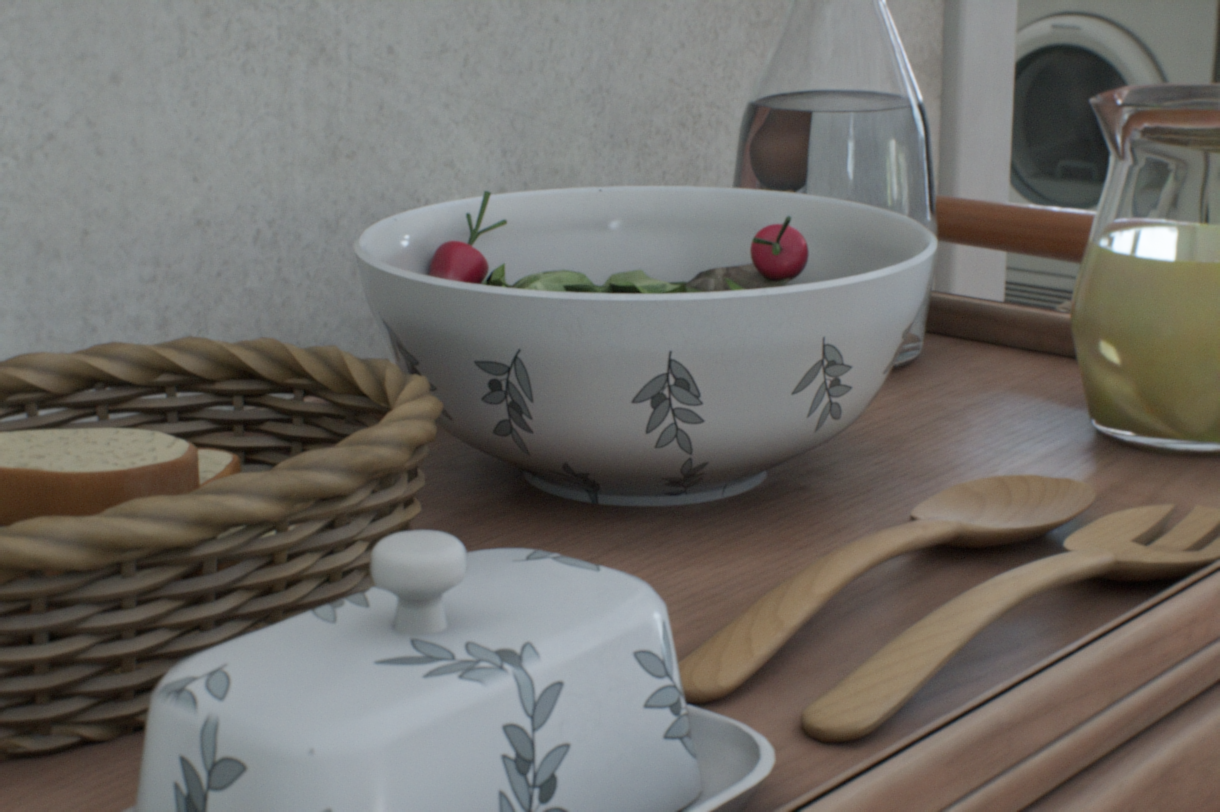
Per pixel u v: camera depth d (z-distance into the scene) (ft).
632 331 2.504
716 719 1.998
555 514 2.756
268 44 3.172
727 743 1.981
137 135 3.023
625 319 2.497
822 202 3.119
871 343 2.655
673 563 2.569
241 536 2.100
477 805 1.676
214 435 2.674
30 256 2.924
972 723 1.938
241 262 3.206
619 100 3.791
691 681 2.154
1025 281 14.631
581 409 2.580
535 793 1.729
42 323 2.958
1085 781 2.112
